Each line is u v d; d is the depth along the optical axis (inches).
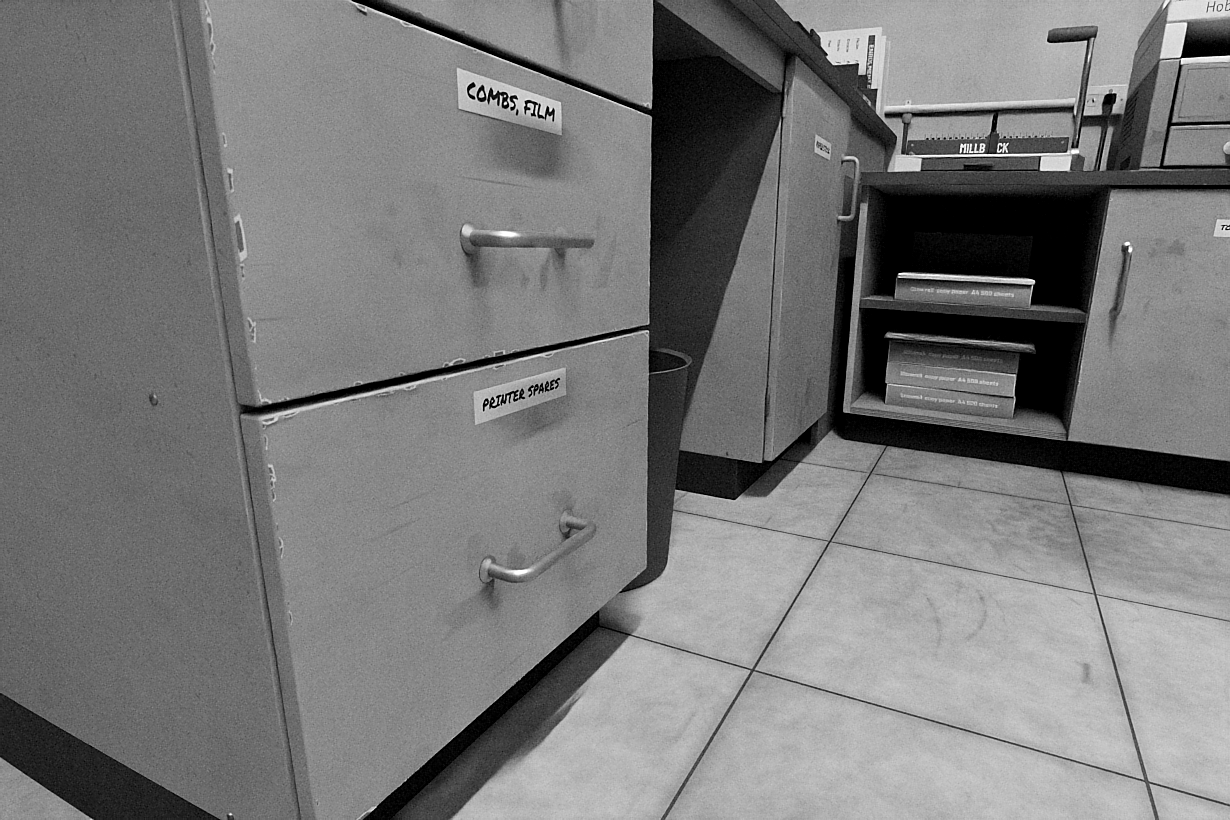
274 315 13.88
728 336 49.04
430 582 19.08
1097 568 42.47
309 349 14.71
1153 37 55.69
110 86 13.30
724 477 51.75
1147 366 54.66
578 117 22.64
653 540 37.97
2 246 16.34
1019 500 53.77
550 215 21.96
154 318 14.43
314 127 14.14
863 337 67.96
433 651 19.54
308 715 15.88
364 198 15.48
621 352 27.41
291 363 14.37
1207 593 39.72
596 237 24.62
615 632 33.91
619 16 24.07
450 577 19.82
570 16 21.52
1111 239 53.71
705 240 48.11
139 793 20.13
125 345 15.10
